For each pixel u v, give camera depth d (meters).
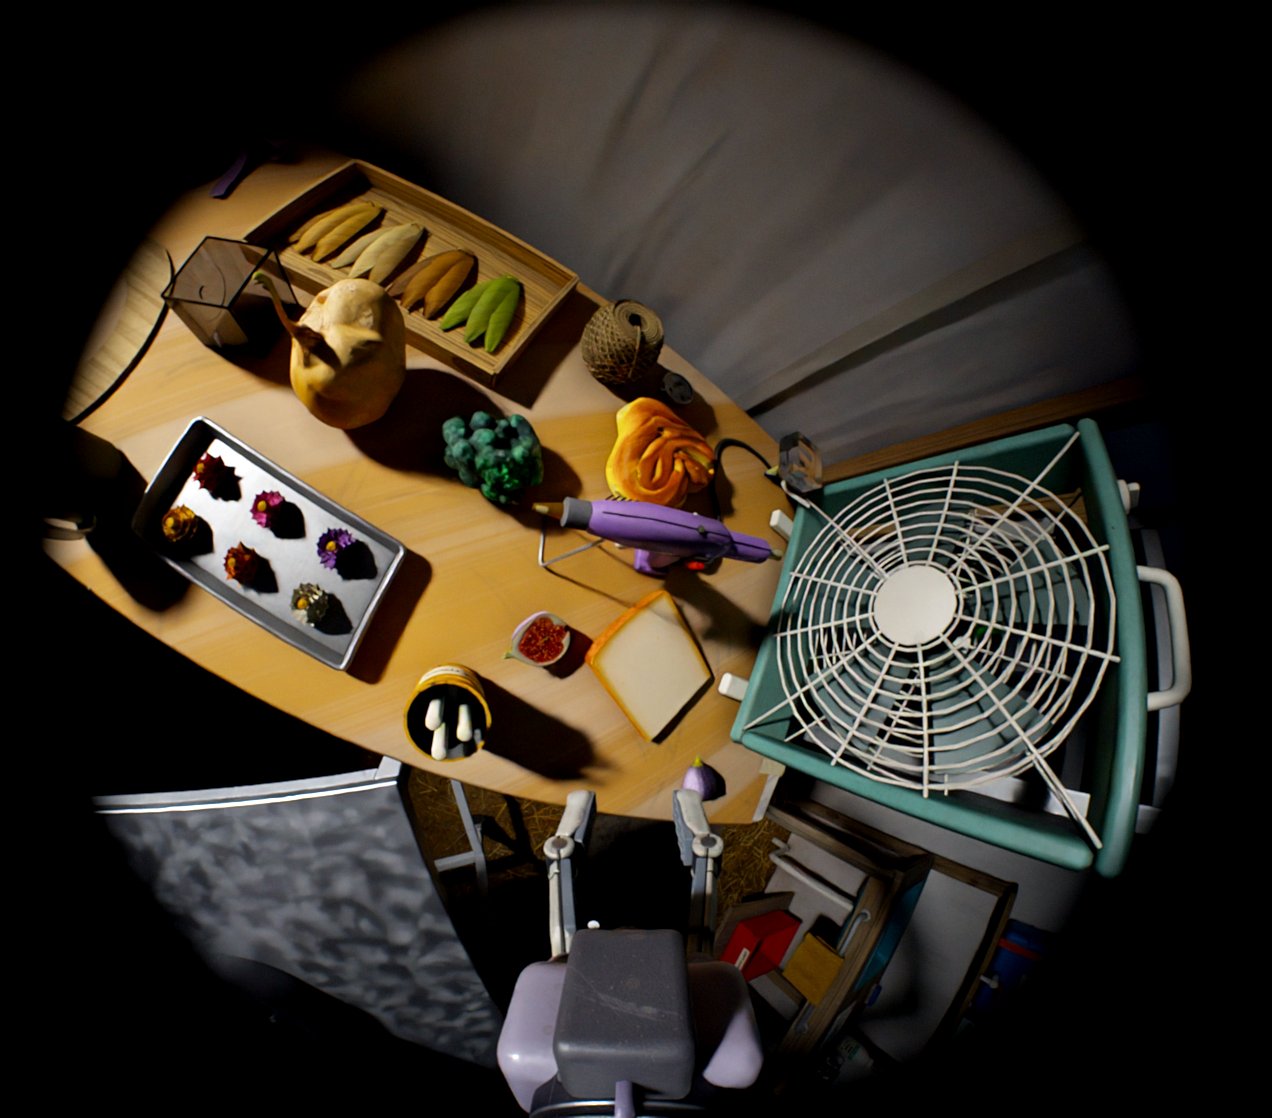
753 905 1.141
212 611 0.189
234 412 0.201
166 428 0.166
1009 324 0.226
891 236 0.228
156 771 0.443
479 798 0.910
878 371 0.378
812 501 0.502
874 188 0.196
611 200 0.306
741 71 0.145
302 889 0.187
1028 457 0.233
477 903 0.844
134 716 0.434
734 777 0.440
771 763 0.477
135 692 0.446
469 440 0.271
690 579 0.424
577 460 0.365
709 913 0.073
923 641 0.263
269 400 0.218
